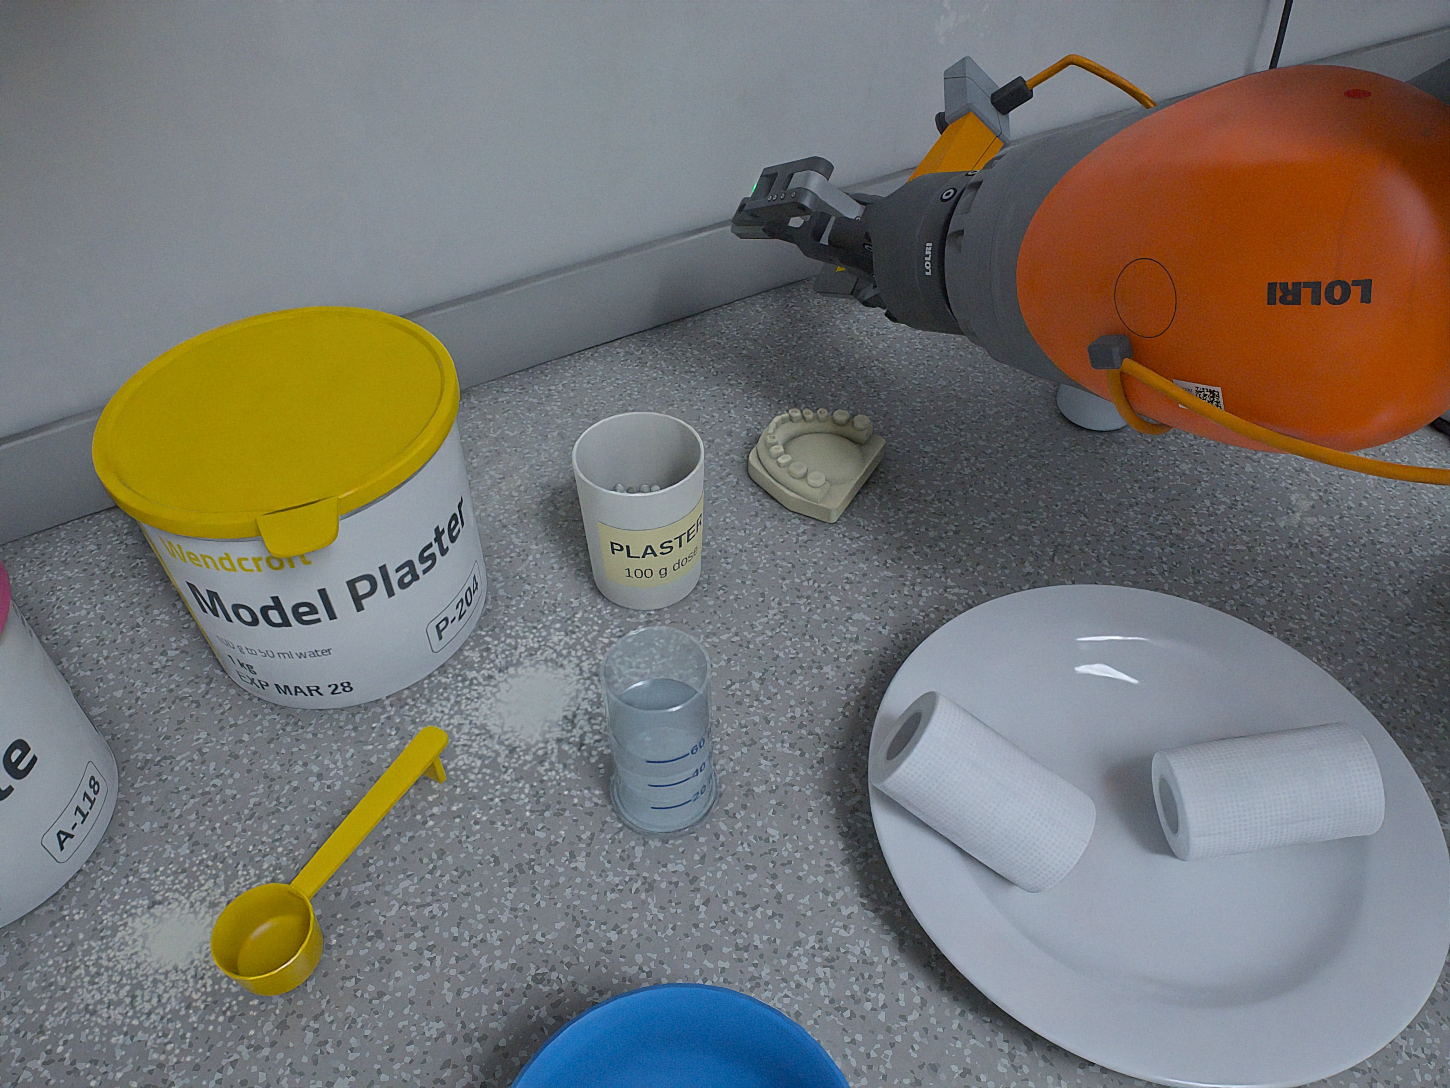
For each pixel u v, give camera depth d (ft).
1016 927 1.240
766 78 2.108
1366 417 0.983
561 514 1.880
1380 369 0.948
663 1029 1.081
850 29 2.139
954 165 1.649
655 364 2.216
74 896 1.346
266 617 1.405
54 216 1.581
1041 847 1.226
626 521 1.554
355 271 1.904
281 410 1.424
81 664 1.630
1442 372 0.949
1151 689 1.544
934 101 2.378
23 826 1.261
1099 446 2.016
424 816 1.437
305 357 1.516
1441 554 1.800
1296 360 0.982
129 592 1.743
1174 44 2.680
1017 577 1.764
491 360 2.141
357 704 1.569
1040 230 1.235
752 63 2.069
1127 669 1.555
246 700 1.580
